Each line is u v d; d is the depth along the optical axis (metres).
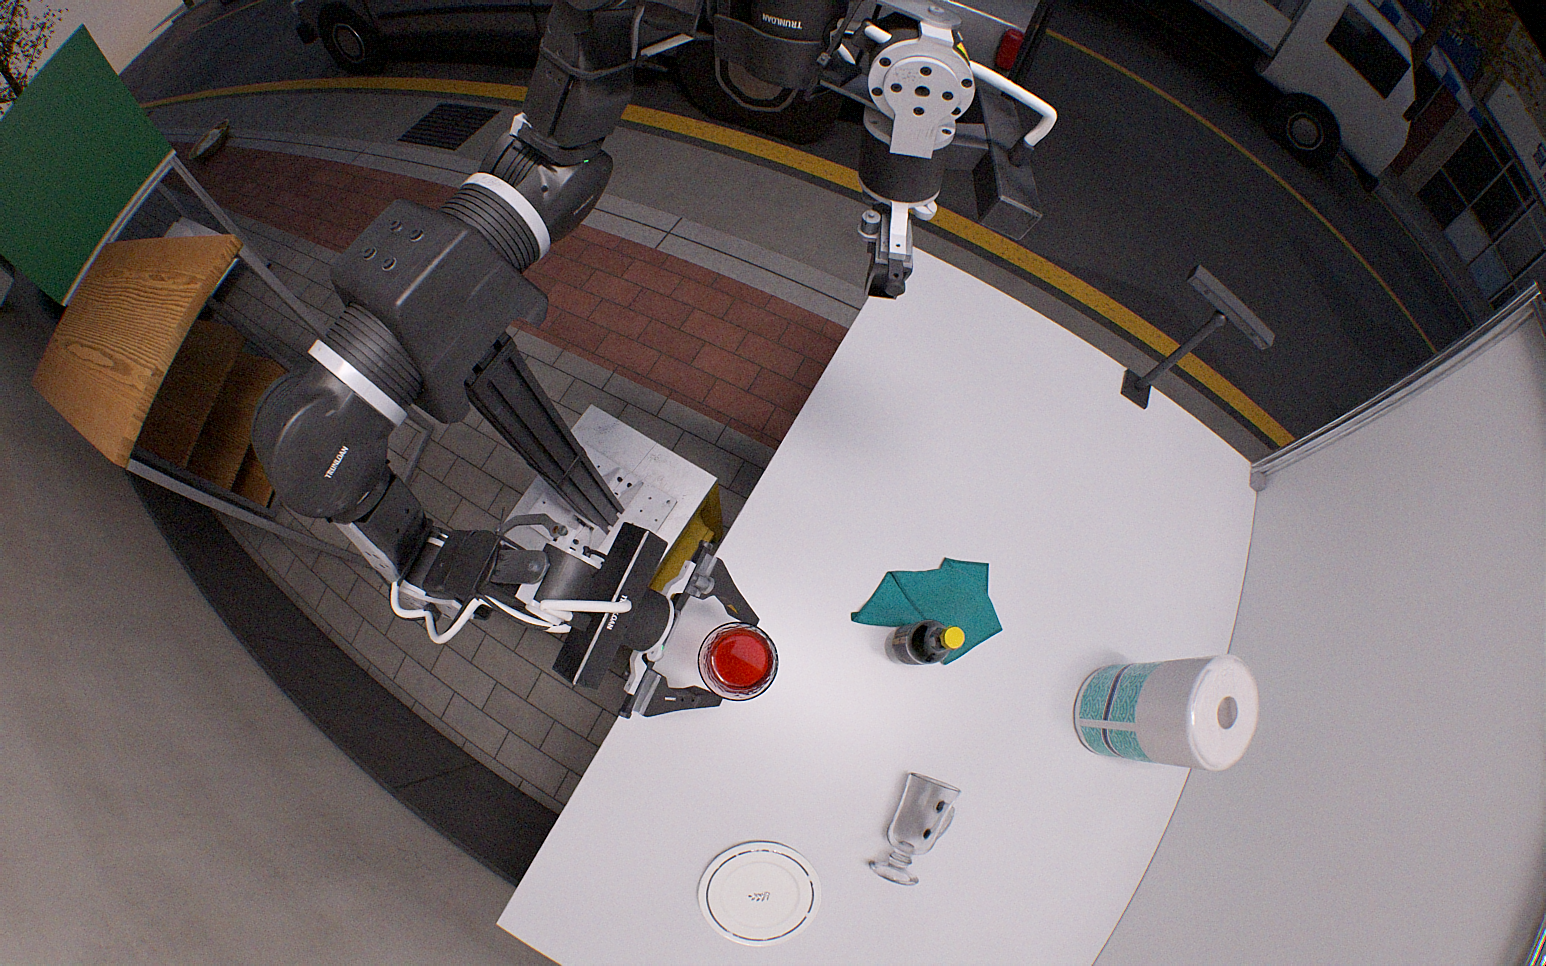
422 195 1.955
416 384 0.388
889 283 0.310
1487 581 0.223
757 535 0.787
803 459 0.820
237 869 0.427
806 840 0.671
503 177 0.397
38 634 0.359
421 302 0.339
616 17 0.297
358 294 0.331
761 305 1.764
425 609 0.476
